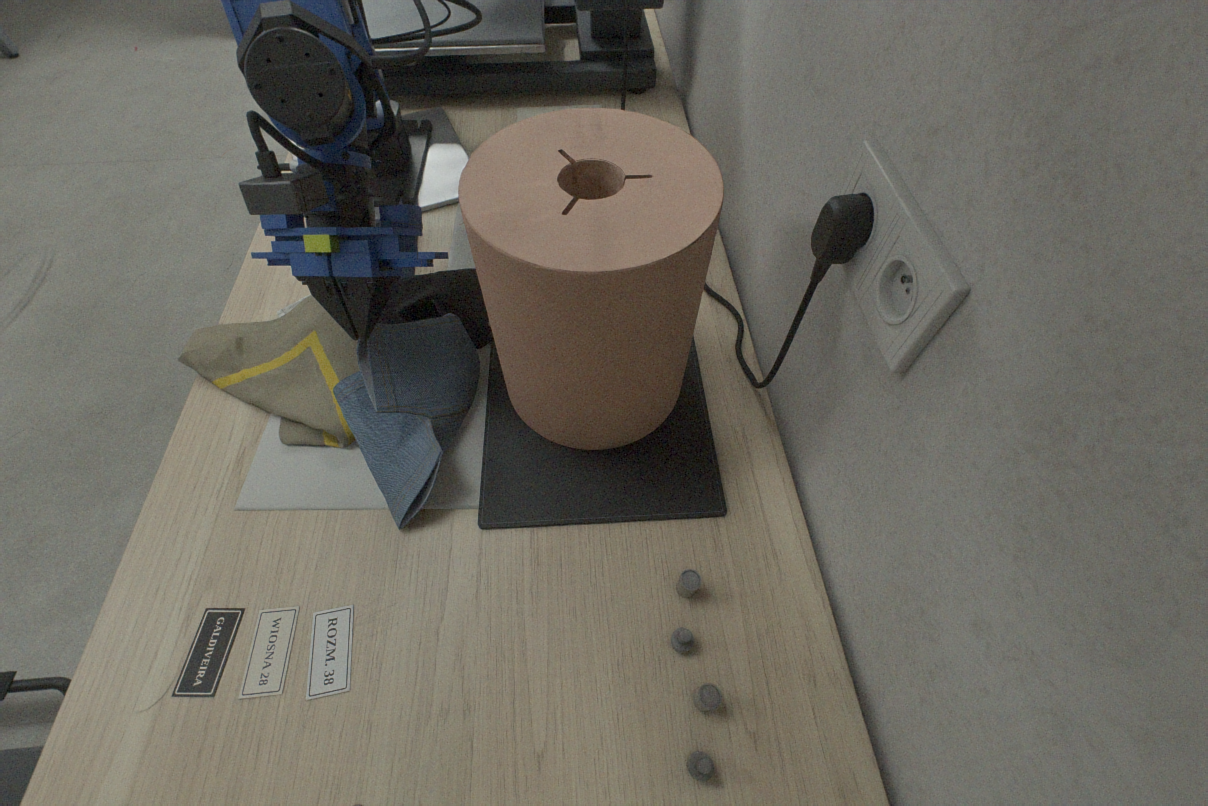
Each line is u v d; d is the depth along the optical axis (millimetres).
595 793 412
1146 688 224
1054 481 262
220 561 506
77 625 1217
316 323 617
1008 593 295
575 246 370
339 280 479
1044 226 258
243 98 2441
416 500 525
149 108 2389
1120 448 229
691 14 892
